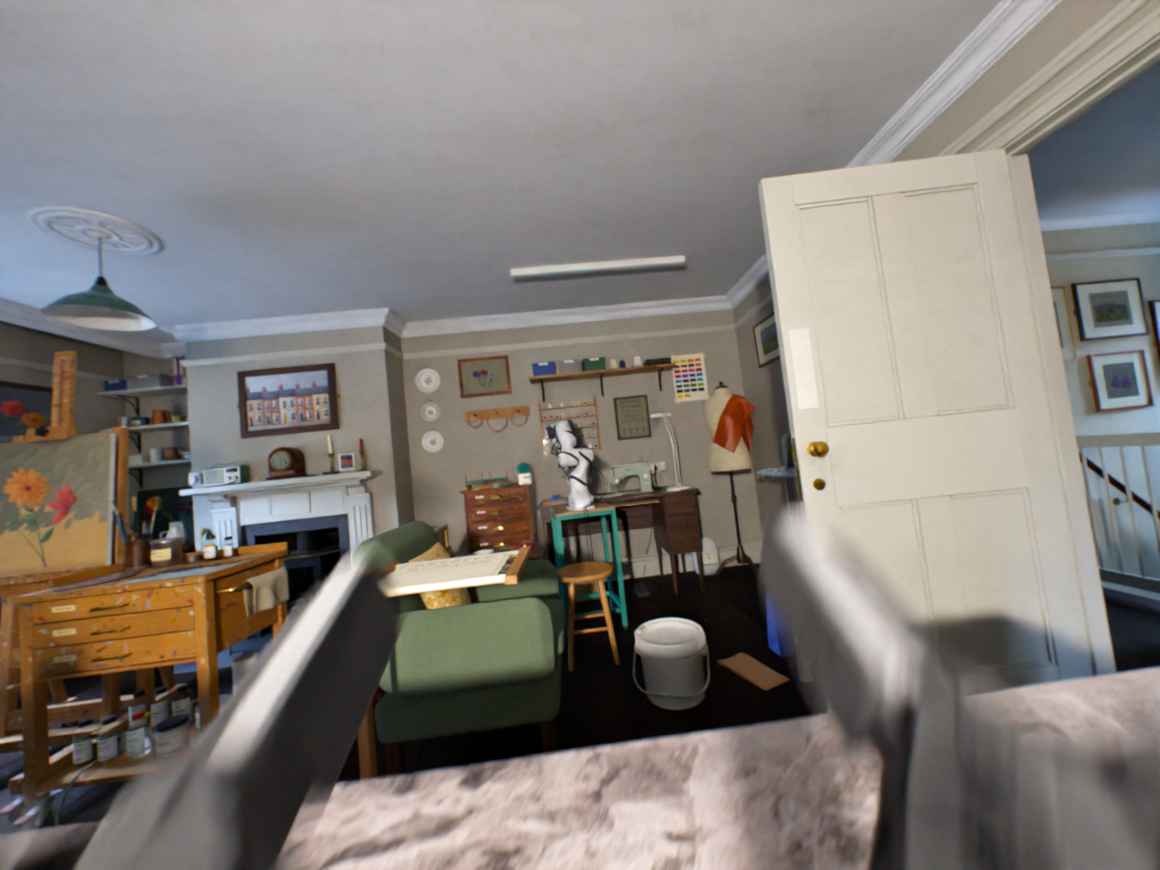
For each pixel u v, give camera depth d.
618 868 0.302
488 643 1.432
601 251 2.717
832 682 0.069
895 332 1.444
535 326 3.756
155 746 1.605
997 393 1.432
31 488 1.877
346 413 3.284
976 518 1.413
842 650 0.065
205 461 3.209
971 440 1.416
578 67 1.425
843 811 0.329
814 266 1.478
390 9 1.189
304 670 0.068
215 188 1.806
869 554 1.420
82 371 3.231
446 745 1.665
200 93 1.376
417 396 3.665
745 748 0.407
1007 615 1.393
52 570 1.836
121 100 1.372
